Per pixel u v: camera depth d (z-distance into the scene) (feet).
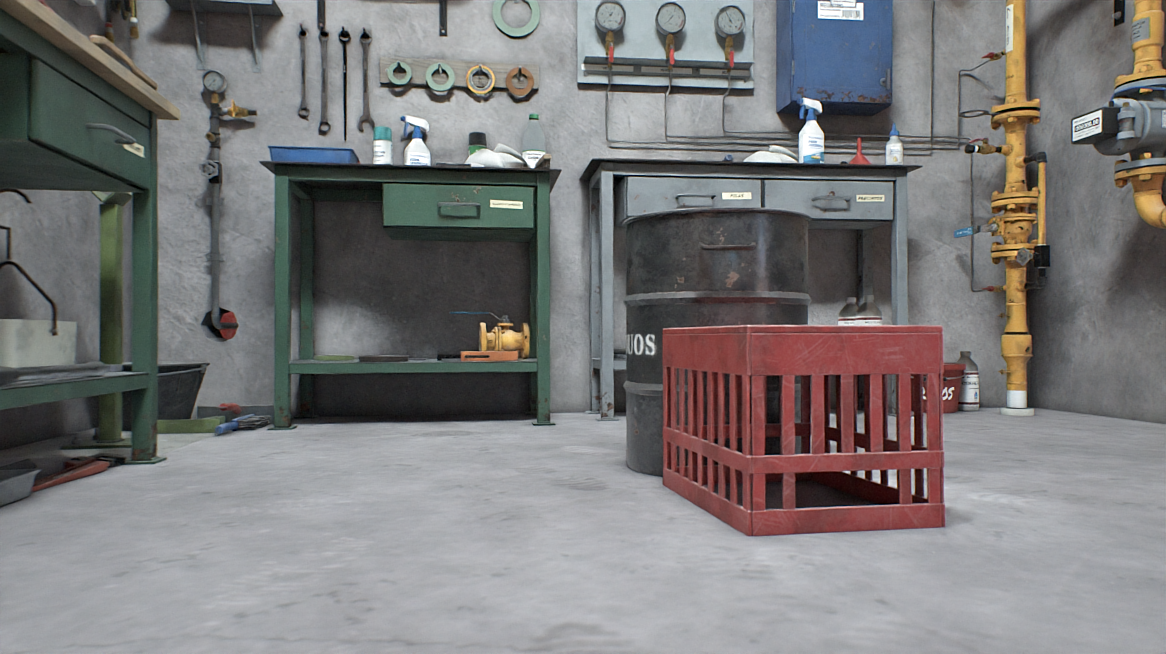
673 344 4.803
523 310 9.868
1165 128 7.557
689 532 3.811
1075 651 2.399
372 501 4.559
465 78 9.746
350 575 3.144
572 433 7.755
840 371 3.826
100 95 5.266
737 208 5.146
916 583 3.036
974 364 10.155
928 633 2.528
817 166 9.263
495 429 8.113
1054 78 10.281
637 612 2.707
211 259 9.257
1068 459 6.127
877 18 9.926
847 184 9.336
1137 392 9.007
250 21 9.263
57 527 4.003
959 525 3.970
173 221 9.372
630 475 5.385
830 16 9.848
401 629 2.560
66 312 7.856
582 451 6.525
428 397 9.712
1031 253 9.454
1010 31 9.676
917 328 3.906
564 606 2.769
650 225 5.395
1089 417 9.327
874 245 10.450
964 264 10.602
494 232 8.715
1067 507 4.405
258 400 9.466
